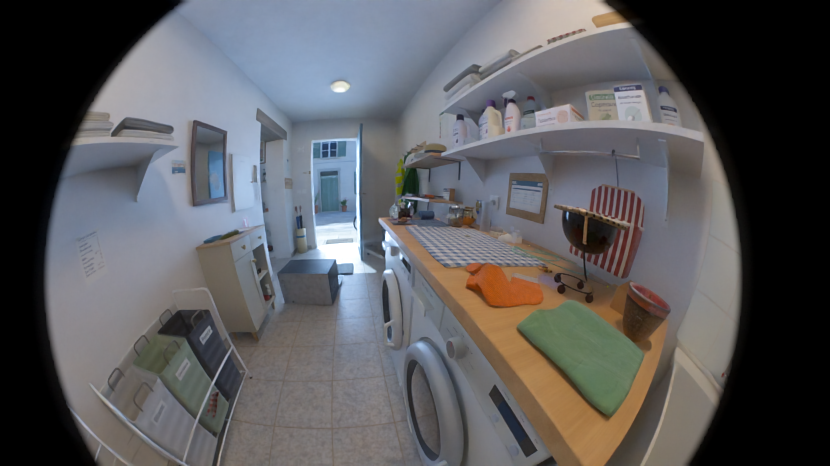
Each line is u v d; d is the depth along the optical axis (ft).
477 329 0.807
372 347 4.611
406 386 2.276
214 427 1.711
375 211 12.020
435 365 1.422
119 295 0.892
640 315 0.445
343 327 5.263
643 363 0.360
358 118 9.228
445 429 1.090
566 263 1.701
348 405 3.128
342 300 6.559
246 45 1.517
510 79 1.406
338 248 12.224
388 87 5.690
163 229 1.907
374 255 10.982
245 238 3.846
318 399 3.170
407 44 2.874
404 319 2.791
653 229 0.672
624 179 0.881
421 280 1.911
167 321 1.913
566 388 0.435
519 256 1.730
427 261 1.526
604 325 0.600
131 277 1.173
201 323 2.146
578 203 1.606
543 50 0.618
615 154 0.649
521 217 2.659
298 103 6.200
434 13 1.493
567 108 0.897
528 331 0.680
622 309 0.739
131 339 1.030
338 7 1.229
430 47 2.928
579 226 0.807
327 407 3.036
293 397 3.113
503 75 1.371
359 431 2.659
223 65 1.657
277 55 2.493
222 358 2.559
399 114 8.793
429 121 5.469
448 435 1.061
